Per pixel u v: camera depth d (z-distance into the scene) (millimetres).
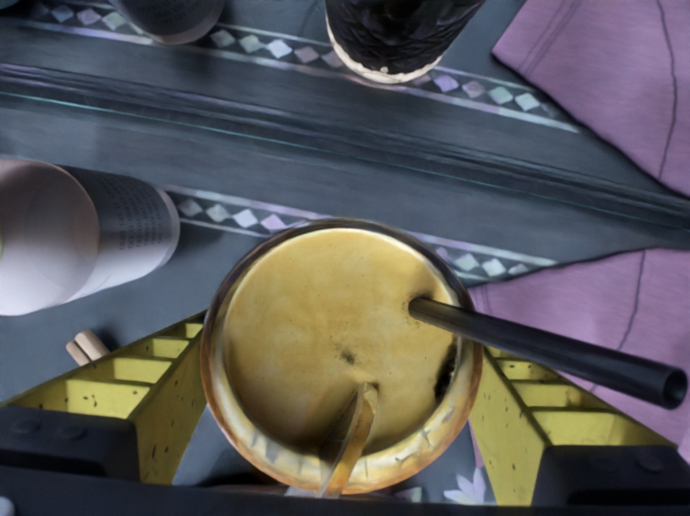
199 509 63
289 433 143
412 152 242
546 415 100
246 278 139
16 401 89
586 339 267
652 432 92
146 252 215
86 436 81
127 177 227
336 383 142
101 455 77
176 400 110
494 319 108
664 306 266
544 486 85
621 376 75
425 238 270
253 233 268
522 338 97
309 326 141
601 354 80
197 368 126
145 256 216
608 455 84
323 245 139
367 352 141
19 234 137
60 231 148
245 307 140
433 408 142
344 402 145
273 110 202
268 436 141
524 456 95
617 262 265
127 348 117
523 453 96
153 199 229
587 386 268
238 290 139
